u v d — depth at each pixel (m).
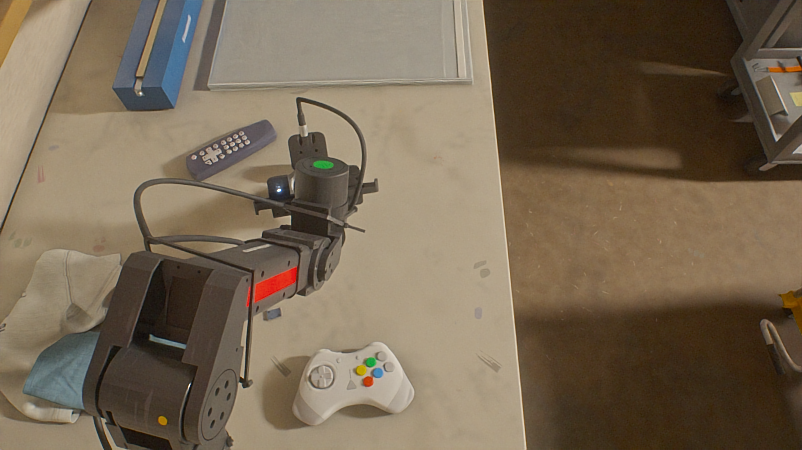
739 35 2.249
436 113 0.945
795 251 1.783
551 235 1.831
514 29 2.289
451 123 0.934
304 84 0.970
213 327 0.362
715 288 1.729
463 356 0.746
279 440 0.699
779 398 1.564
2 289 0.807
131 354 0.367
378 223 0.846
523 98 2.111
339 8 1.055
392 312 0.778
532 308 1.712
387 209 0.857
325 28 1.030
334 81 0.966
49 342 0.755
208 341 0.360
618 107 2.081
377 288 0.795
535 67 2.186
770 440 1.512
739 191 1.895
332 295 0.792
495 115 2.075
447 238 0.831
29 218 0.864
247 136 0.904
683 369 1.611
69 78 1.005
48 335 0.750
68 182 0.895
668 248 1.798
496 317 0.771
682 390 1.583
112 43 1.045
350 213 0.664
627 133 2.023
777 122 1.839
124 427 0.367
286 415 0.714
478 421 0.705
